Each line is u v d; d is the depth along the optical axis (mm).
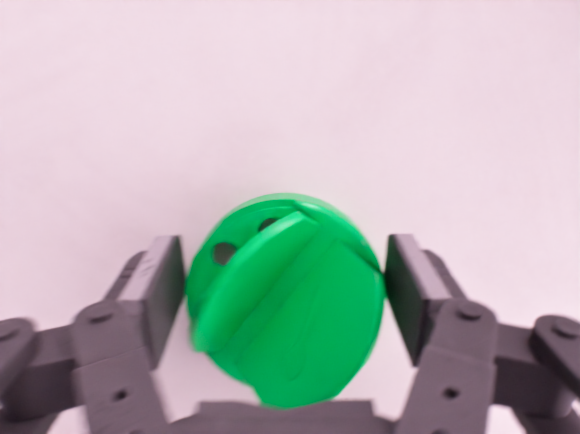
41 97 146
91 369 72
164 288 116
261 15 141
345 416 71
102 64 144
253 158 148
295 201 132
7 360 80
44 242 153
